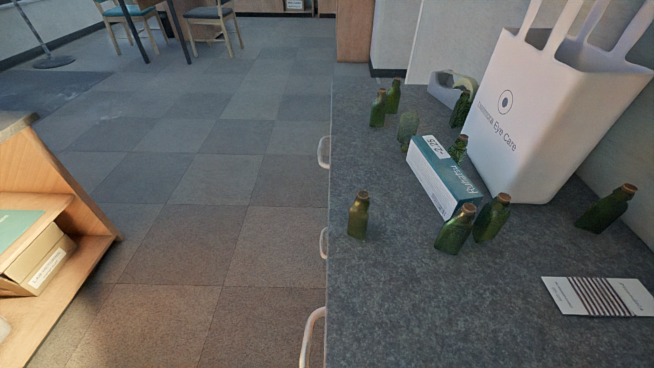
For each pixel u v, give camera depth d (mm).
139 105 2530
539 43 441
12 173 1089
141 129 2230
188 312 1172
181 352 1061
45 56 3458
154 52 3607
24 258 1076
